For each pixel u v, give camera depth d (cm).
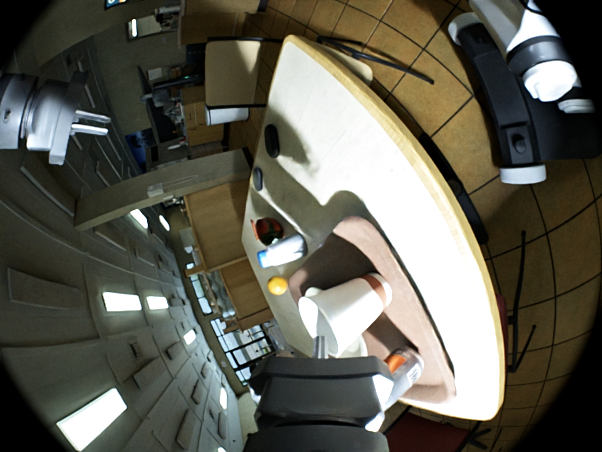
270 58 161.0
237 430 383.1
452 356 15.8
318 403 9.0
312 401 9.2
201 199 272.1
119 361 157.4
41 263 85.3
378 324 28.7
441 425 25.1
